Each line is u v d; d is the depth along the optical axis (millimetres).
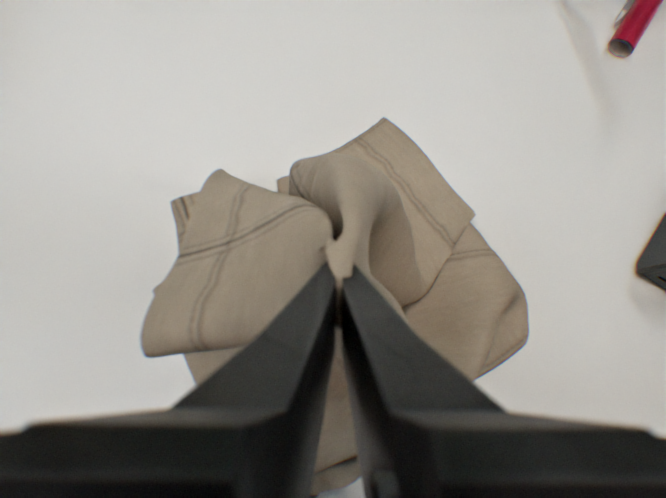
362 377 93
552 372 255
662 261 239
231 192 201
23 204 264
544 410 252
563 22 284
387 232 216
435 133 273
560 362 255
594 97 277
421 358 84
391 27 282
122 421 53
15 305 256
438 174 266
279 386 77
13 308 256
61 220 263
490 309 239
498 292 242
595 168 271
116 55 278
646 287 262
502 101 276
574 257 264
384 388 77
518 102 276
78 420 54
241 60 278
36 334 254
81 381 251
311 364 89
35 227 263
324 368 105
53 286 258
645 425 251
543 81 278
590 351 256
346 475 212
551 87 278
